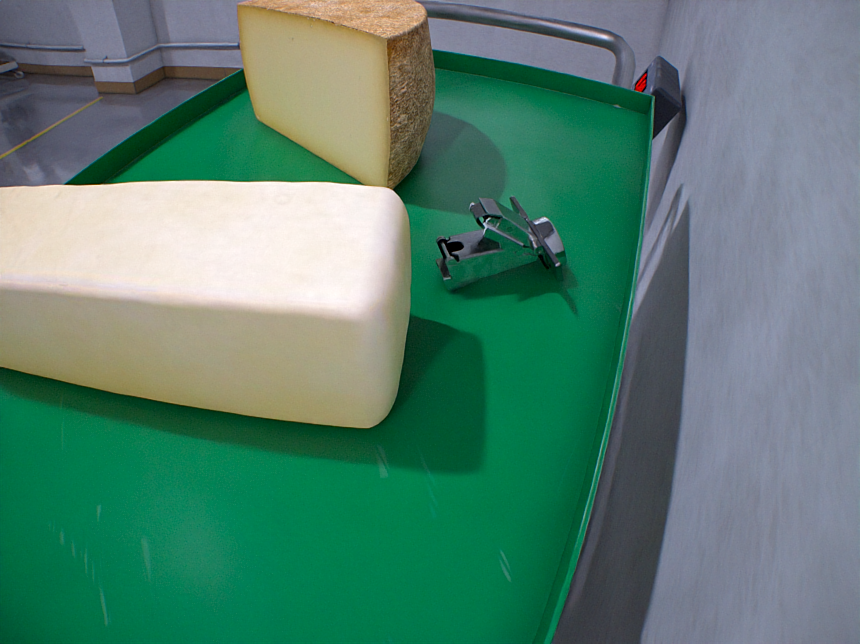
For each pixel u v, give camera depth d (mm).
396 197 228
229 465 224
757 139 329
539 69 532
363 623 178
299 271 188
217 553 194
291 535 202
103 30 2617
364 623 178
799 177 235
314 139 410
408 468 227
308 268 189
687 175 635
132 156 425
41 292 188
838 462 138
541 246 290
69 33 3124
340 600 184
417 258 328
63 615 165
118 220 214
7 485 202
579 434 241
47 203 228
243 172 404
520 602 185
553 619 158
